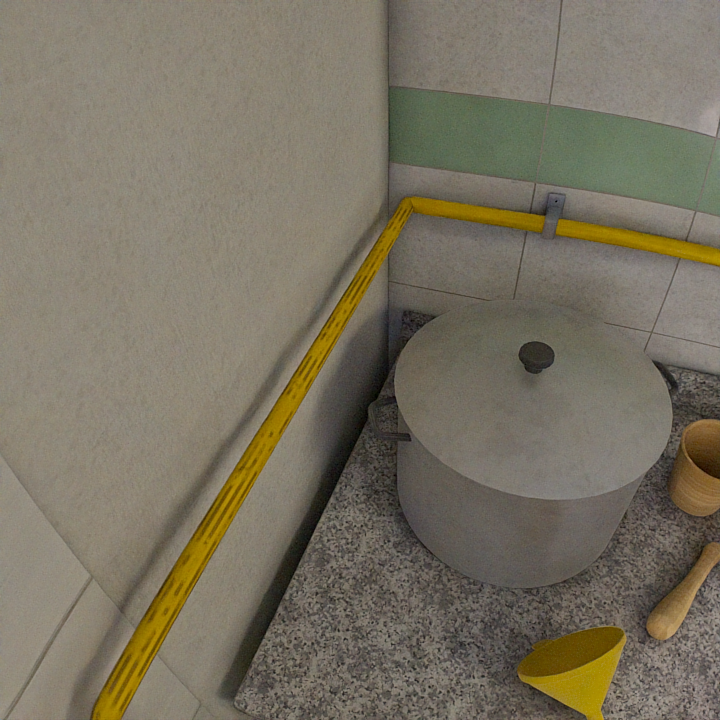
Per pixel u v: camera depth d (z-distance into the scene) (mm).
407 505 731
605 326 713
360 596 690
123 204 340
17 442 302
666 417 608
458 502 611
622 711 578
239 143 442
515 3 607
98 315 342
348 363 834
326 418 795
